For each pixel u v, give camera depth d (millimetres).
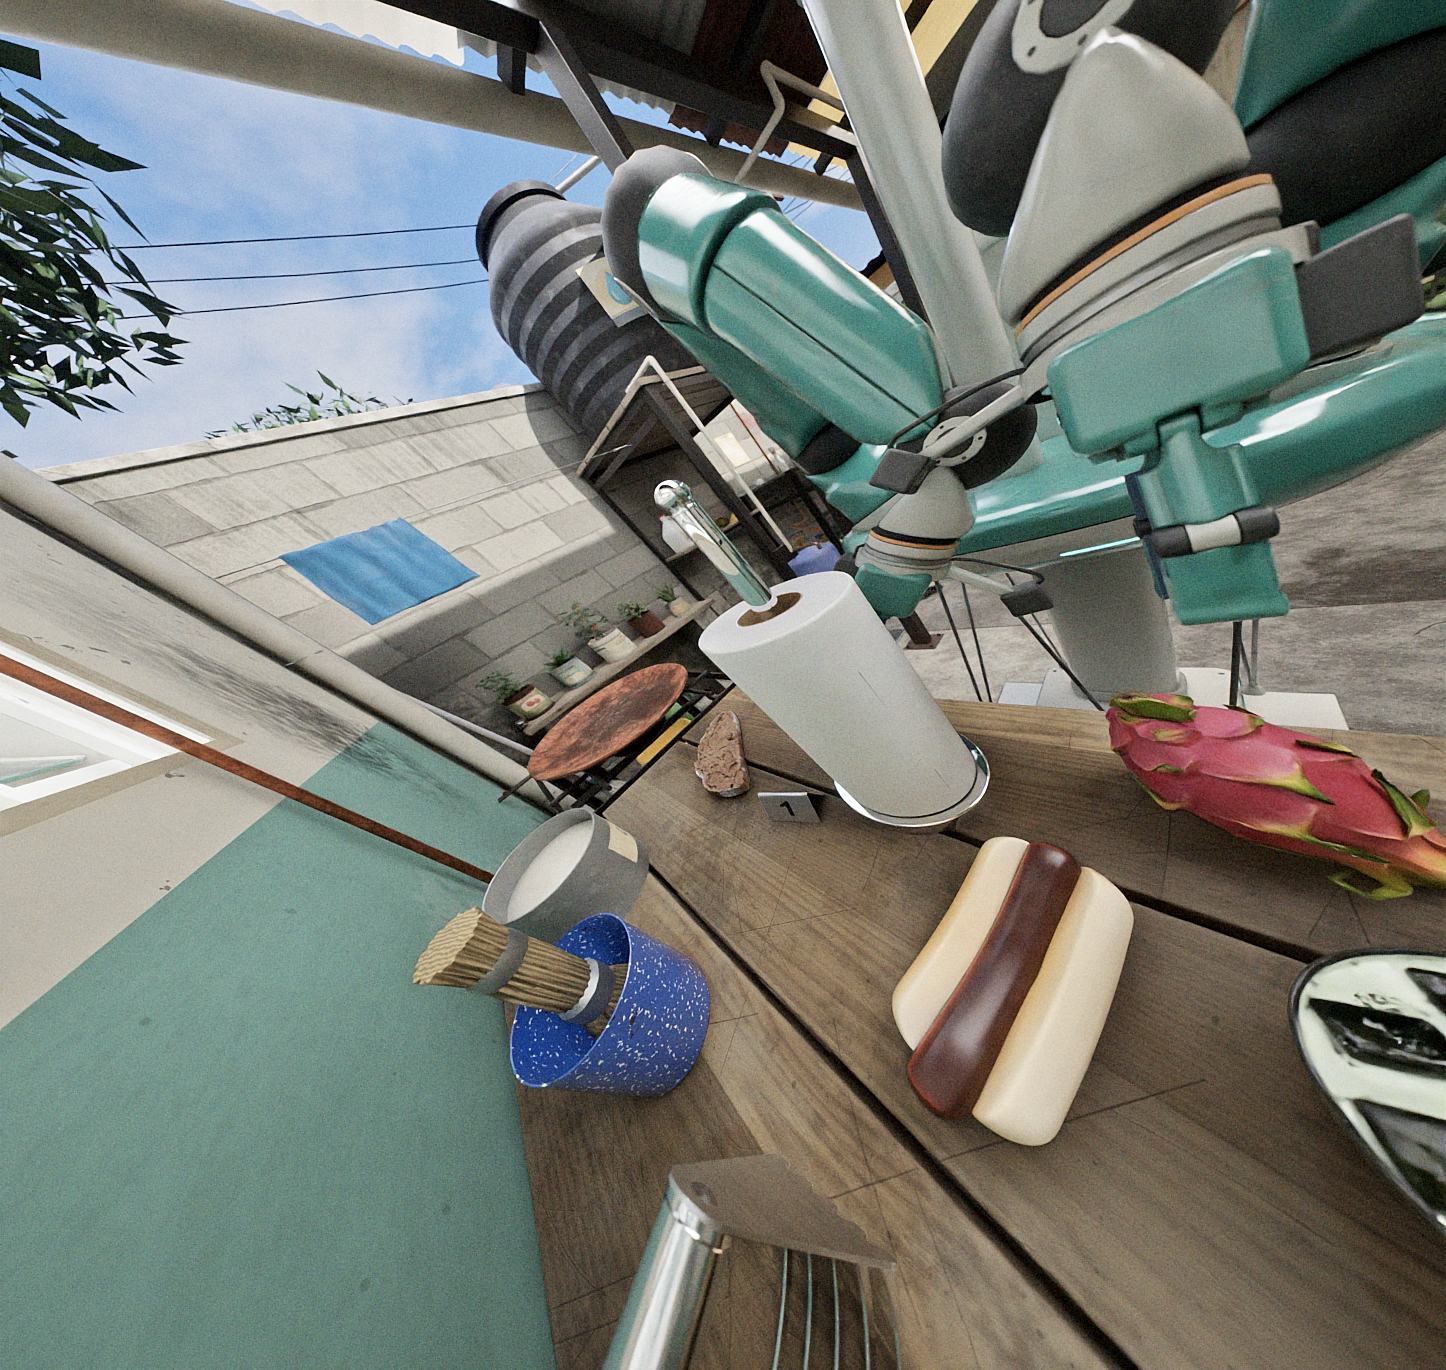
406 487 1598
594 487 2062
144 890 230
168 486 1230
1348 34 188
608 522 2129
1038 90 109
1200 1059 145
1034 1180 140
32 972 169
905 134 294
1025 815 251
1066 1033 146
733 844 347
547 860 378
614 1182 191
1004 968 169
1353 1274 106
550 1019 227
